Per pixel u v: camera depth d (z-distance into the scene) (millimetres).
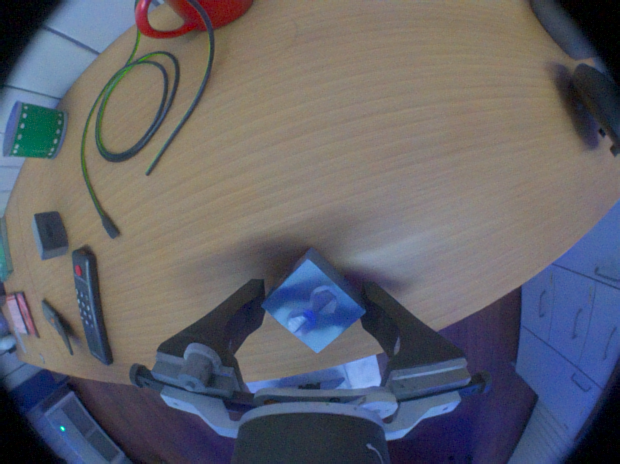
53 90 155
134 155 182
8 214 230
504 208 163
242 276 187
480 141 158
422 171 166
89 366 237
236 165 176
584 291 413
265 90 167
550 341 614
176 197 183
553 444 530
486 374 82
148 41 164
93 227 196
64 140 187
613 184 132
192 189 181
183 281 193
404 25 147
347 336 188
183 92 171
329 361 192
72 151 188
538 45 124
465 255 172
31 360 317
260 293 152
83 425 1208
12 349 320
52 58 105
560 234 158
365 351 189
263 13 155
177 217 185
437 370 86
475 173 162
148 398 1248
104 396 1361
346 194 173
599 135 127
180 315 198
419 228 172
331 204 175
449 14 138
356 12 149
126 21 151
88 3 78
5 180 184
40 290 232
